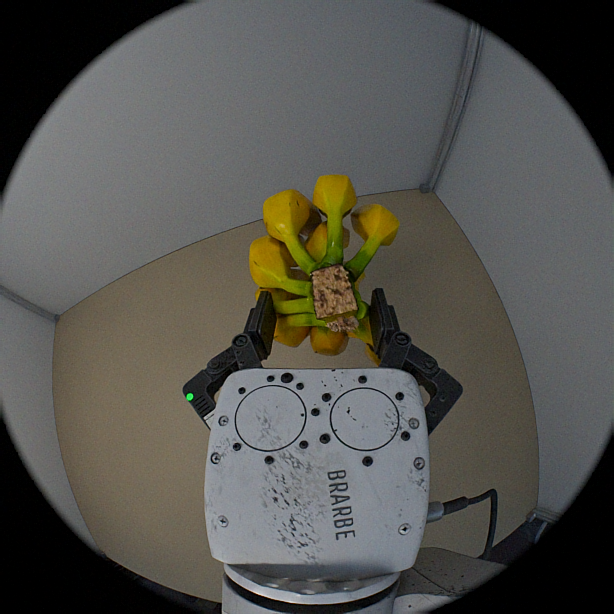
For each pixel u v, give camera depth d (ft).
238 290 1.898
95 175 0.959
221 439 0.256
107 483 1.192
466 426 1.319
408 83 1.006
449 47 0.586
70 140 0.560
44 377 1.517
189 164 1.338
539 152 0.680
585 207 0.491
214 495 0.196
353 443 0.241
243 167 1.551
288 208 0.465
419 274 1.822
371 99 1.165
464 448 1.250
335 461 0.224
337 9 0.427
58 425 1.408
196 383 0.379
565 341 0.898
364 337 0.534
